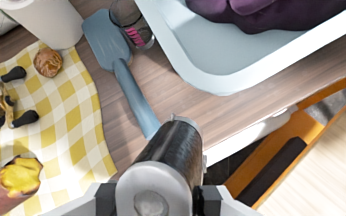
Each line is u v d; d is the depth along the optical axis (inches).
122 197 3.50
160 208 3.42
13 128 13.47
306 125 40.78
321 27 6.53
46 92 14.29
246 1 10.55
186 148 4.17
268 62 6.62
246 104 11.45
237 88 6.63
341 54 11.04
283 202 15.72
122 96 13.09
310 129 40.47
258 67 6.65
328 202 15.19
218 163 48.05
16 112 14.43
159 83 12.78
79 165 12.58
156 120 10.66
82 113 13.34
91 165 12.42
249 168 41.13
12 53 15.80
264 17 10.77
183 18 13.29
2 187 10.85
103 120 12.98
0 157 13.82
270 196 15.99
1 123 13.77
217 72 12.03
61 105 13.80
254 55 11.82
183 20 13.26
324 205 15.19
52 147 13.23
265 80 11.54
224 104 11.69
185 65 7.18
